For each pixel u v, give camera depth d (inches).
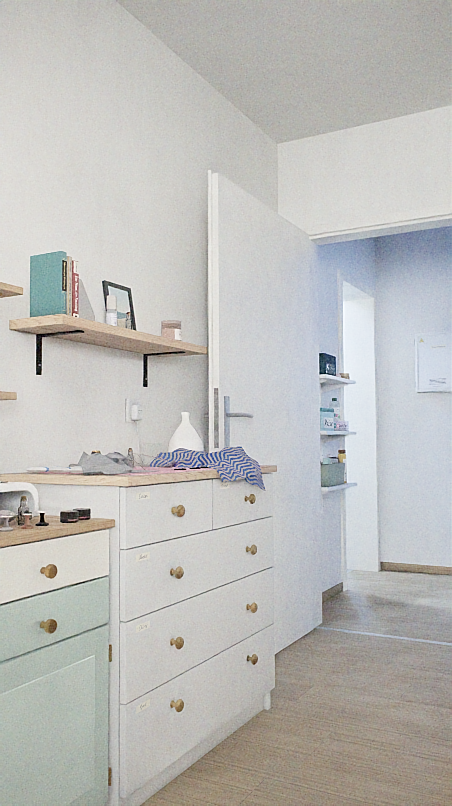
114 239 98.40
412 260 204.90
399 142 136.65
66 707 61.55
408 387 203.88
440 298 200.65
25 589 57.90
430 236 202.73
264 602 96.64
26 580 58.02
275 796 74.48
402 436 204.10
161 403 107.54
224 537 87.23
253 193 138.12
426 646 128.34
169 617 75.96
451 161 131.80
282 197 148.01
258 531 95.64
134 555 70.74
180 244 113.72
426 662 119.10
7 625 56.07
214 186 110.12
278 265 129.28
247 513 92.92
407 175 135.63
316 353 146.96
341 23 106.10
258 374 120.53
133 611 70.32
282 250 131.09
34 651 58.94
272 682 98.13
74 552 63.29
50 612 60.38
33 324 78.71
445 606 159.12
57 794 60.25
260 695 94.72
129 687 69.38
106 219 96.95
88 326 80.58
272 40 110.50
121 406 98.69
